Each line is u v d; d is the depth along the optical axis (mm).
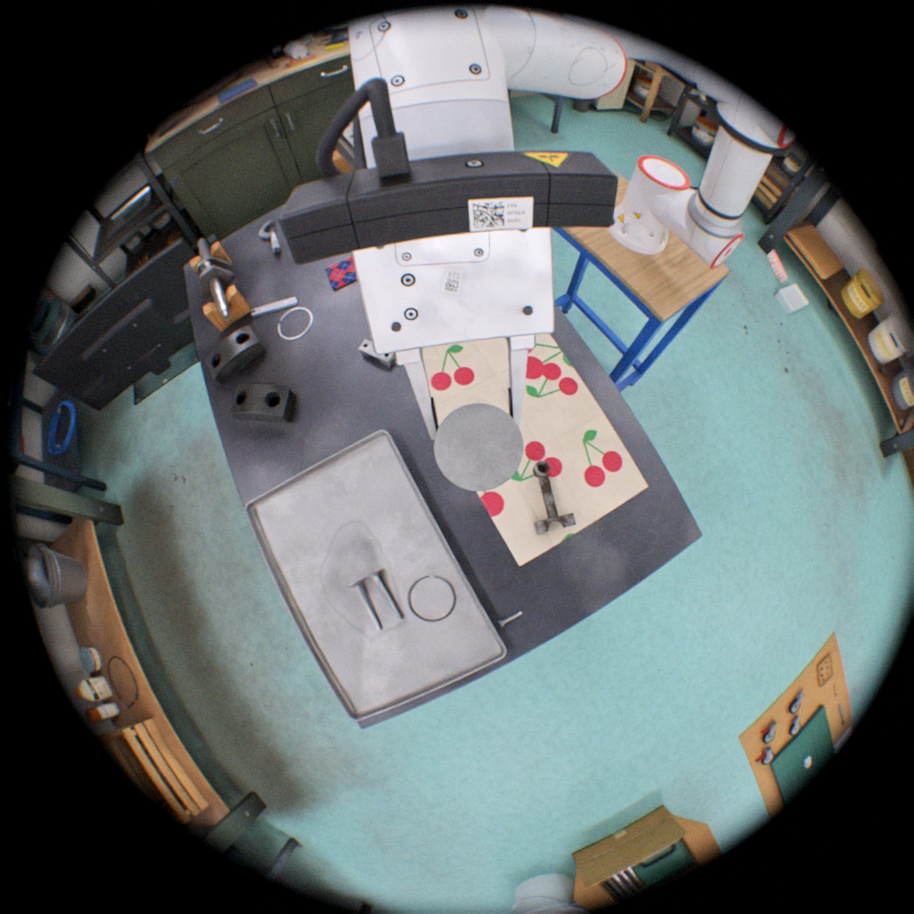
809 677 1276
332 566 581
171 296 1234
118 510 1403
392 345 242
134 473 1468
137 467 1474
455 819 1187
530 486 611
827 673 1263
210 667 1303
